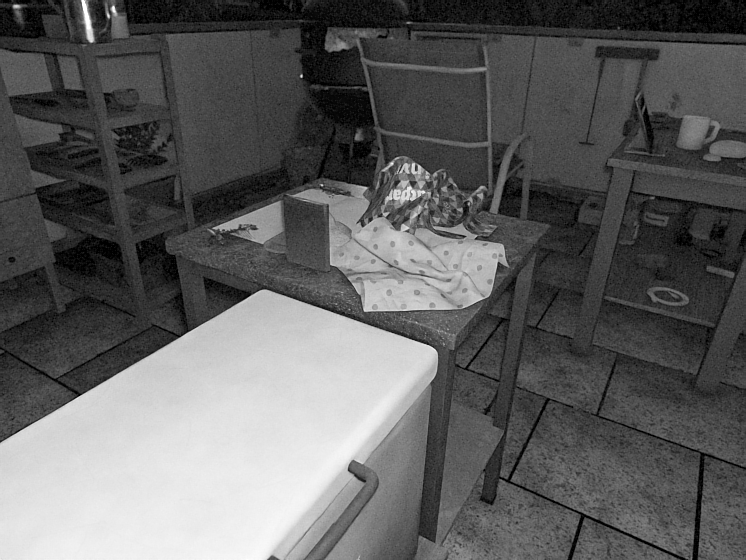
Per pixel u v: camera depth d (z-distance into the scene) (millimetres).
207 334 680
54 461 489
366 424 542
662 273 1993
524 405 1679
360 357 642
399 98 2252
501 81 3421
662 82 2966
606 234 1712
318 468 488
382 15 2437
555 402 1694
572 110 3266
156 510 444
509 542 1248
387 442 594
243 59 3245
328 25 2428
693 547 1294
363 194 1081
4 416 1596
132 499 454
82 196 2233
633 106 3050
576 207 3237
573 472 1440
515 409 1662
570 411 1658
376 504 608
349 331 692
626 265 2050
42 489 461
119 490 462
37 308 2154
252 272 829
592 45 3075
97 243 2135
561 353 1937
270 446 511
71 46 1590
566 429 1586
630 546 1245
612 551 1232
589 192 3408
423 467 734
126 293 2072
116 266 2028
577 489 1389
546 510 1330
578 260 2654
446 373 715
